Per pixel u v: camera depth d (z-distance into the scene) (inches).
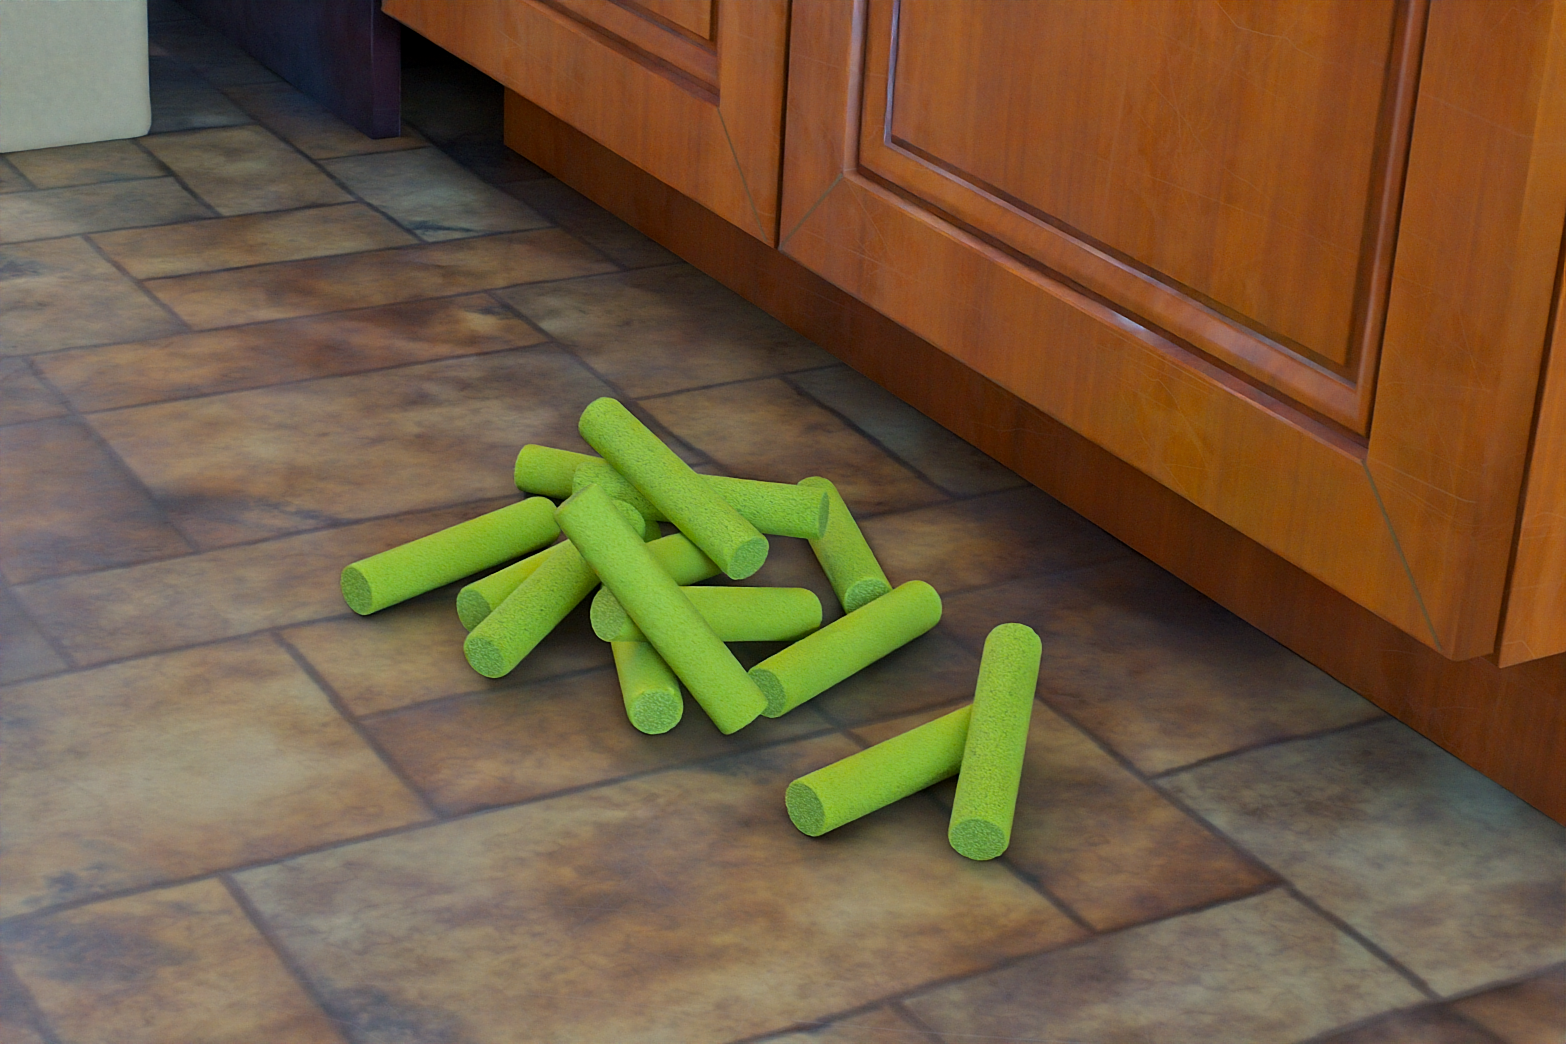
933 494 44.40
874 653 38.67
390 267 52.52
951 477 45.03
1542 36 30.38
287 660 38.33
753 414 46.98
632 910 33.14
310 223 54.53
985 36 39.61
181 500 42.80
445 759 36.12
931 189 41.27
